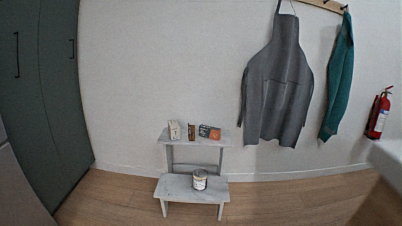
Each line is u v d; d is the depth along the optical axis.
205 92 1.081
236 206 1.067
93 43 0.961
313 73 1.022
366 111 1.111
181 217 0.958
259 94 0.973
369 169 1.307
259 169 1.288
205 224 0.916
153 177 1.311
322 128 1.115
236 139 1.193
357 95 1.065
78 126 1.067
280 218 0.939
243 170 1.290
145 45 0.978
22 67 0.525
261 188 1.239
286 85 0.956
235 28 0.942
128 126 1.169
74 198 0.930
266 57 0.906
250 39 0.963
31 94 0.615
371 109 1.103
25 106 0.576
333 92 0.963
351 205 0.922
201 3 0.889
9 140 0.460
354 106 1.097
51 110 0.785
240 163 1.266
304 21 0.904
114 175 1.269
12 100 0.484
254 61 0.915
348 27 0.793
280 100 0.985
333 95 0.967
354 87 1.044
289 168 1.291
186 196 0.855
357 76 1.012
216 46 0.982
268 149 1.223
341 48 0.856
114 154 1.259
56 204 0.725
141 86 1.068
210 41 0.972
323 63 0.995
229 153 1.234
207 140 0.971
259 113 1.014
